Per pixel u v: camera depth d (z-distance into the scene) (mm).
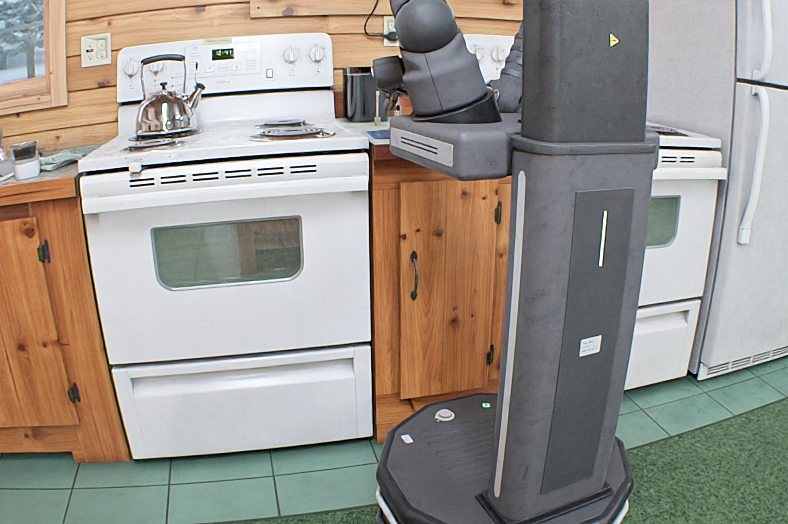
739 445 1708
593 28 868
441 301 1718
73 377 1569
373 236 1630
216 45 1907
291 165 1513
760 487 1494
